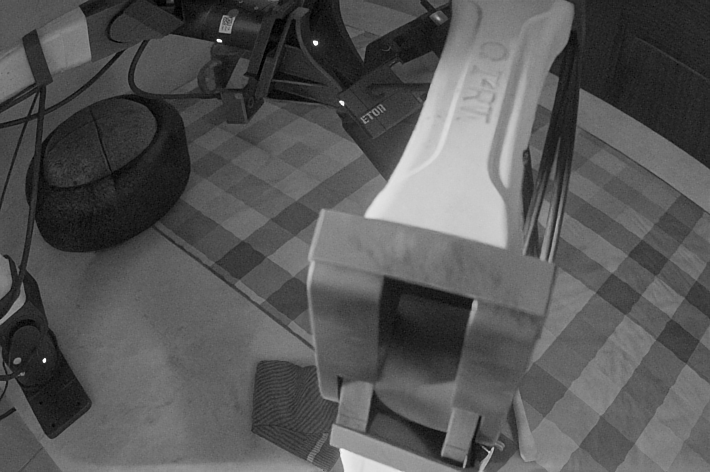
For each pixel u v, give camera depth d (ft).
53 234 2.469
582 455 2.235
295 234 2.604
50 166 2.278
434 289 1.120
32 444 4.732
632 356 2.401
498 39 0.755
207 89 2.840
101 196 2.297
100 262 2.569
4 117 2.997
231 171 2.773
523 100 0.763
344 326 0.859
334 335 0.886
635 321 2.468
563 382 2.346
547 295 0.745
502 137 0.768
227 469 2.202
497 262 0.748
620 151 2.919
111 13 1.134
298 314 2.443
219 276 2.518
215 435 2.250
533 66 0.760
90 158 2.239
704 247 2.667
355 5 3.558
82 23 1.105
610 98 3.535
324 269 0.785
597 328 2.446
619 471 2.214
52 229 2.426
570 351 2.400
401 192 0.780
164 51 3.705
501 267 0.748
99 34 1.180
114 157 2.280
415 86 1.075
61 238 2.482
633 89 3.301
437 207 0.775
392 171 1.780
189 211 2.671
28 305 1.899
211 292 2.489
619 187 2.791
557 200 1.032
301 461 2.216
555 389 2.334
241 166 2.787
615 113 3.075
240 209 2.668
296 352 2.380
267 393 2.248
